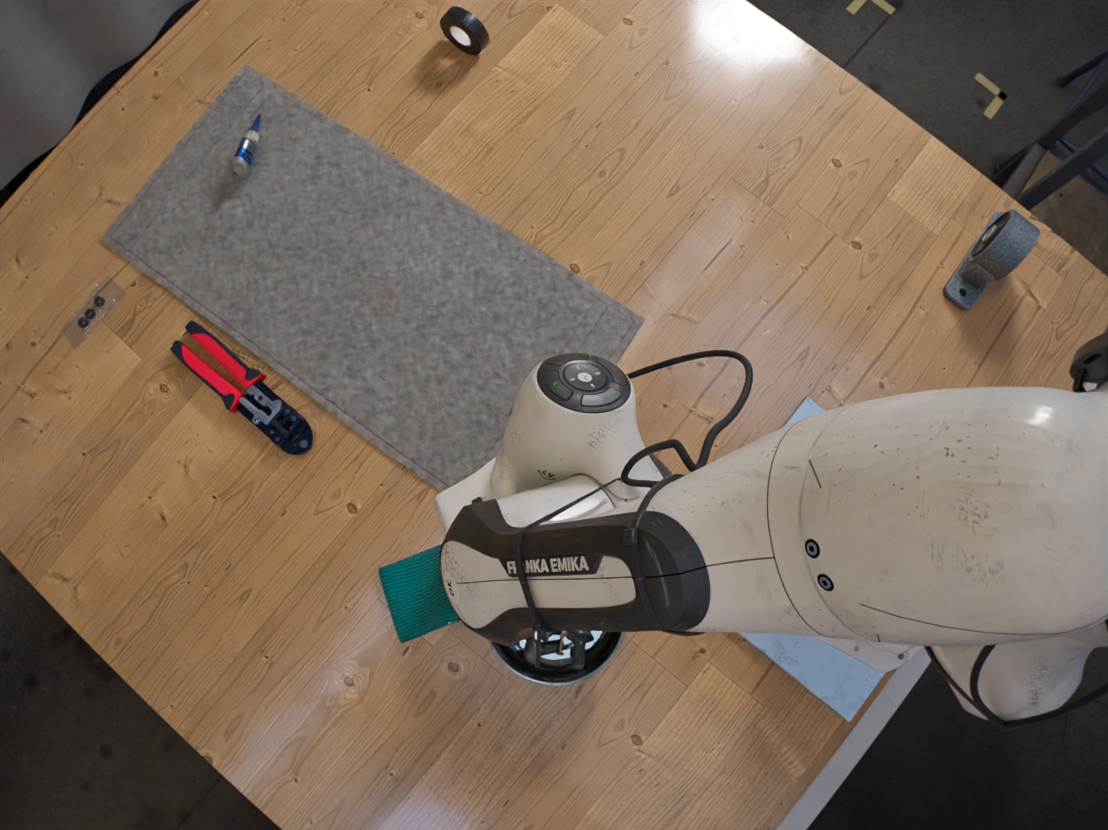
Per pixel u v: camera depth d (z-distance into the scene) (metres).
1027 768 1.631
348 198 0.987
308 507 0.926
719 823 0.866
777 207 0.988
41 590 0.909
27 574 0.912
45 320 0.966
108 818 1.616
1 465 0.934
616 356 0.952
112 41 0.981
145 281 0.974
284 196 0.988
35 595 1.698
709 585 0.355
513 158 1.000
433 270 0.970
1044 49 1.931
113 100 1.019
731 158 1.000
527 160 0.999
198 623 0.903
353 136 1.001
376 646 0.900
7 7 0.825
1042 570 0.240
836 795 1.627
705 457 0.436
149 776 1.633
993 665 0.513
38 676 1.667
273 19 1.037
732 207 0.988
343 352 0.953
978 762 1.635
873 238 0.982
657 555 0.361
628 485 0.538
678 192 0.992
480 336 0.956
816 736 0.881
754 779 0.874
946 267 0.976
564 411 0.536
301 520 0.924
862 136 1.006
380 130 1.007
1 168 0.972
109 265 0.978
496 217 0.986
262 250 0.976
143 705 1.659
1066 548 0.237
